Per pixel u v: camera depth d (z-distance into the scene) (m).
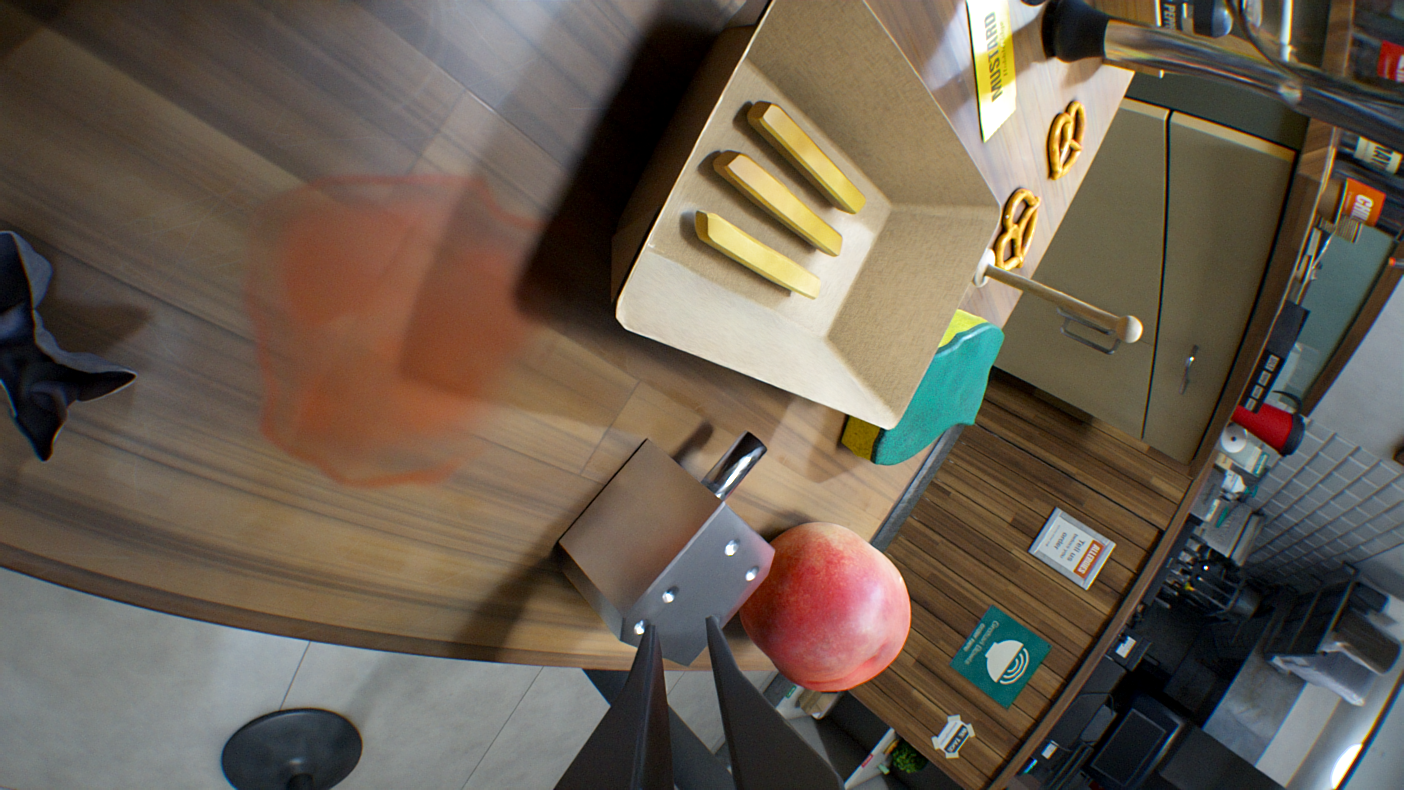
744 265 0.216
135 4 0.080
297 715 0.999
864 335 0.273
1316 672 2.217
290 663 0.968
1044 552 1.953
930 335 0.264
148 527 0.126
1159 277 0.845
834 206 0.243
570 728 1.640
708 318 0.194
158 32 0.086
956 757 1.868
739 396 0.259
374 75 0.122
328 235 0.132
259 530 0.150
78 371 0.099
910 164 0.231
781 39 0.172
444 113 0.137
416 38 0.124
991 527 2.094
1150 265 0.837
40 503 0.102
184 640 0.806
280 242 0.125
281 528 0.154
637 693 0.153
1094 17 0.269
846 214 0.250
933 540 2.200
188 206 0.107
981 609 2.014
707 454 0.262
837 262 0.260
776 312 0.249
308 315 0.137
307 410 0.146
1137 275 0.888
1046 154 0.351
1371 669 1.800
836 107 0.203
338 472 0.160
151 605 0.133
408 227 0.145
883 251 0.269
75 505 0.110
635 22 0.157
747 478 0.289
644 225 0.148
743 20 0.148
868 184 0.250
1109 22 0.264
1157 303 0.912
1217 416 1.036
